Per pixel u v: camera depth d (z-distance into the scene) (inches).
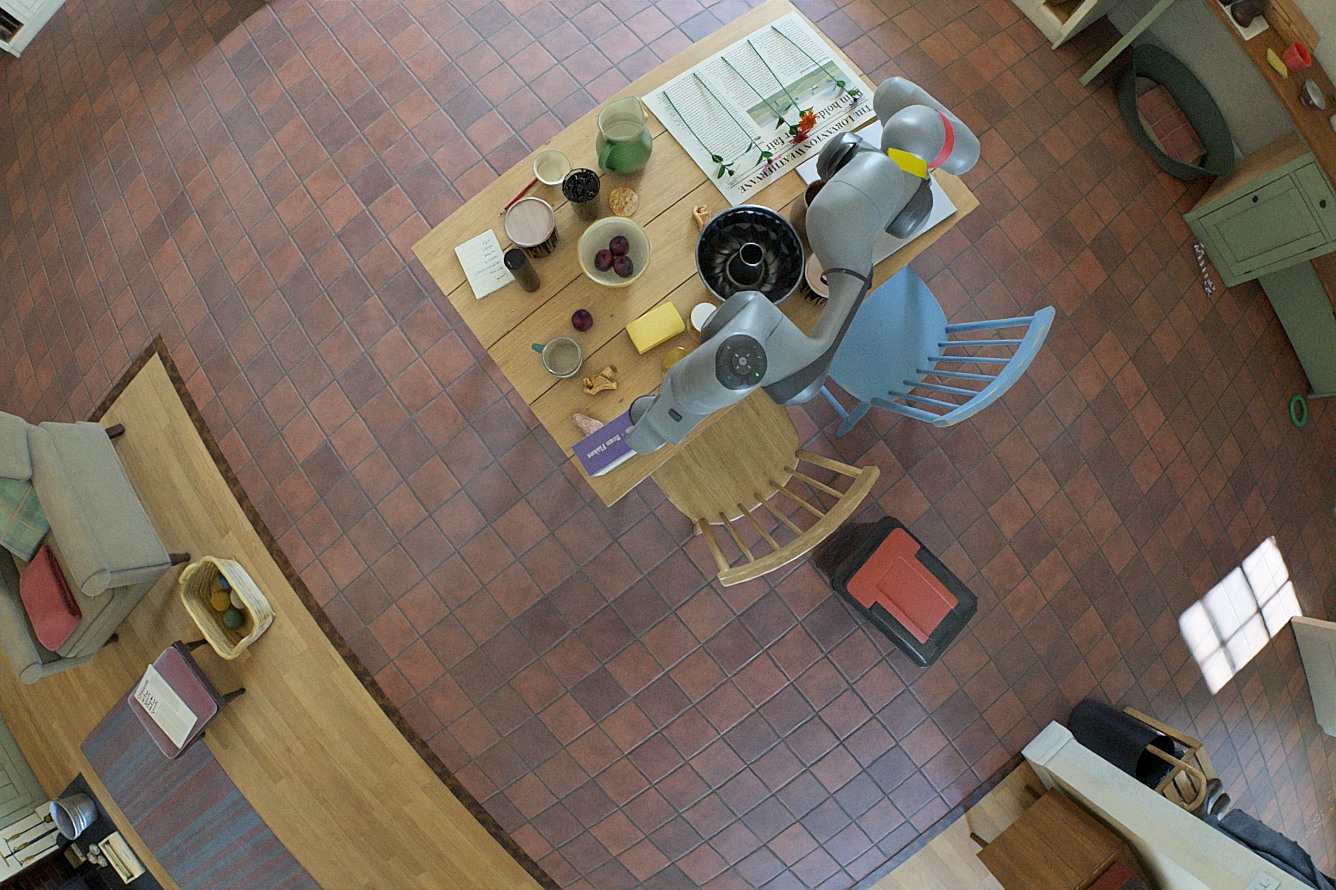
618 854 85.22
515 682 86.75
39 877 73.91
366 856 84.75
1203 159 90.37
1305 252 69.16
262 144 91.34
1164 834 52.67
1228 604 87.49
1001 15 93.38
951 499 88.46
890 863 85.02
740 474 70.56
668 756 86.22
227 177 91.01
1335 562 87.86
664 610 87.46
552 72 91.97
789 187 60.69
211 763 85.11
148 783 84.56
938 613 68.54
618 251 57.67
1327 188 58.41
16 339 89.37
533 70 91.99
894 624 67.77
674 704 86.68
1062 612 87.51
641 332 58.19
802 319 59.93
